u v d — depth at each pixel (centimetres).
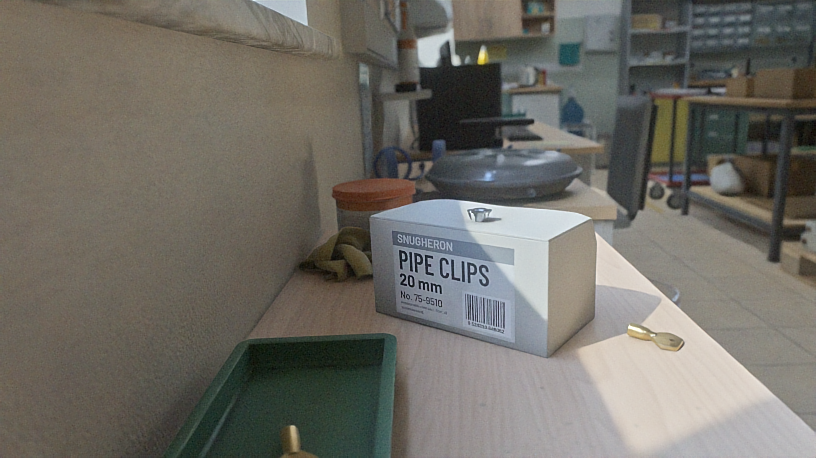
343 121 100.8
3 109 21.2
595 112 641.4
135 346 29.7
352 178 109.1
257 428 32.7
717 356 39.0
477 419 33.2
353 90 115.1
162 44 34.0
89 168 26.3
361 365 39.5
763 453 29.0
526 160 114.8
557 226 41.1
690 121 391.5
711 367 37.6
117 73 29.0
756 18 596.6
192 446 29.5
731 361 38.3
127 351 28.9
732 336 220.5
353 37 103.1
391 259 47.2
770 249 301.5
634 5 609.9
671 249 332.4
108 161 27.9
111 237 27.9
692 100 378.8
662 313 46.4
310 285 57.5
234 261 44.5
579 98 638.5
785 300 251.7
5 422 20.7
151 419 31.0
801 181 354.1
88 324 25.8
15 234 21.6
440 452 30.4
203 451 30.7
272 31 44.9
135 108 30.6
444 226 43.1
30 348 22.1
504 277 40.6
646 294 50.6
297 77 67.7
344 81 103.7
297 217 65.1
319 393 36.1
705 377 36.4
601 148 202.2
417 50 171.2
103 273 27.1
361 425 32.5
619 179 233.0
